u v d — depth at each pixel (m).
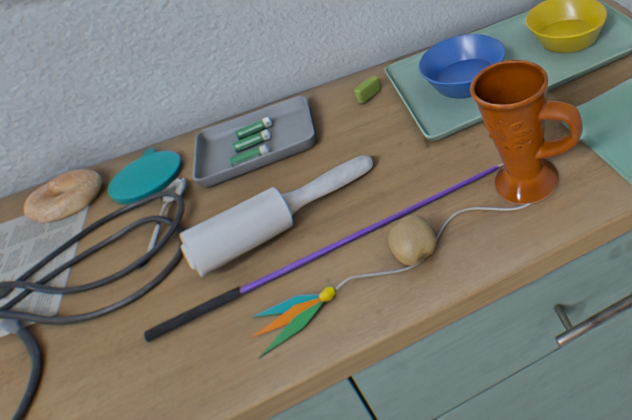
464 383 0.640
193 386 0.507
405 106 0.825
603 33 0.914
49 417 0.502
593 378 0.792
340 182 0.679
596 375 0.792
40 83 0.738
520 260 0.571
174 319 0.557
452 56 0.888
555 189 0.646
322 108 0.851
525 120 0.567
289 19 0.842
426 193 0.669
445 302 0.543
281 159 0.758
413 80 0.875
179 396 0.501
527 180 0.634
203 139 0.807
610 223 0.595
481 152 0.717
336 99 0.866
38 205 0.710
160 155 0.791
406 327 0.527
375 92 0.857
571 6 0.951
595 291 0.673
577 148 0.698
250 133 0.806
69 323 0.580
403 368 0.578
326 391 0.542
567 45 0.860
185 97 0.827
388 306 0.548
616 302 0.640
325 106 0.854
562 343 0.611
